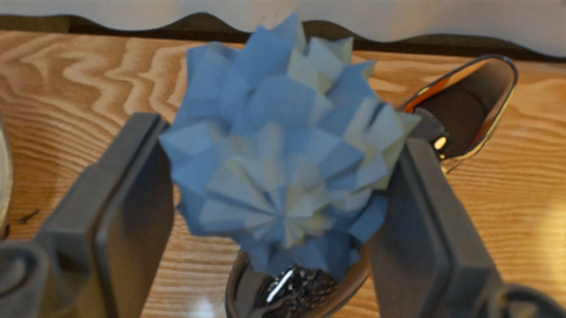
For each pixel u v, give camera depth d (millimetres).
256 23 425
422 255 68
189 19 1244
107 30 1280
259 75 74
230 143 66
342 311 349
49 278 55
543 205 386
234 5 405
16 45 420
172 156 69
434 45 1310
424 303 66
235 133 69
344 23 438
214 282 352
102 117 398
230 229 66
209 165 63
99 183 66
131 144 77
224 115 76
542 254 371
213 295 349
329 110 71
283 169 68
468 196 386
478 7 406
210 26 1271
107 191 65
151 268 87
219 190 61
